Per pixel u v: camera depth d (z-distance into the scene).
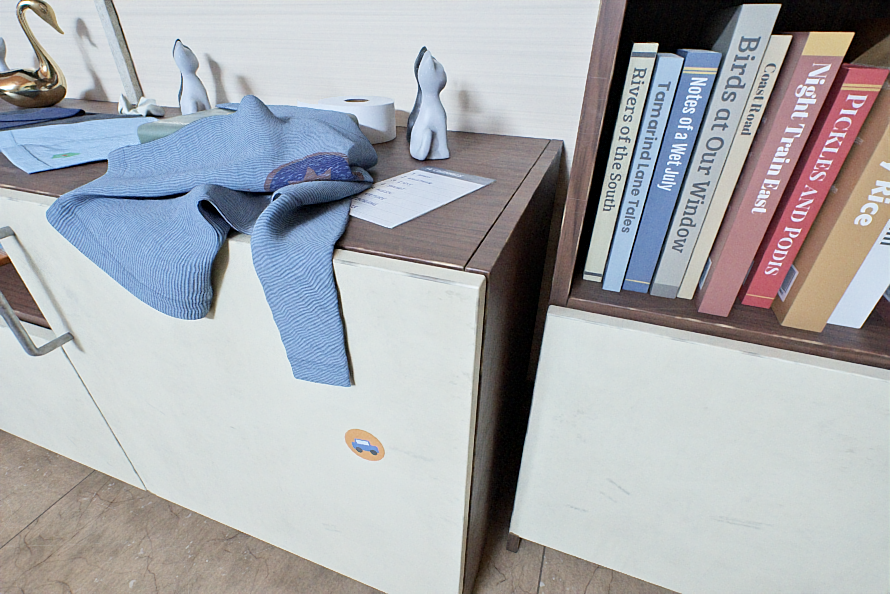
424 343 0.304
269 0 0.665
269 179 0.365
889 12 0.446
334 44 0.665
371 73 0.668
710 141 0.338
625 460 0.468
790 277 0.376
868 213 0.315
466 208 0.377
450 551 0.438
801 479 0.404
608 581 0.637
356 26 0.641
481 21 0.582
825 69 0.282
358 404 0.366
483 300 0.283
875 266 0.347
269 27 0.687
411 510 0.424
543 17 0.556
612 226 0.405
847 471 0.384
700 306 0.390
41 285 0.449
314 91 0.715
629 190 0.371
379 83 0.672
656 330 0.386
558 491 0.531
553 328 0.414
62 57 0.863
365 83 0.679
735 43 0.304
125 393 0.511
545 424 0.481
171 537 0.683
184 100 0.665
